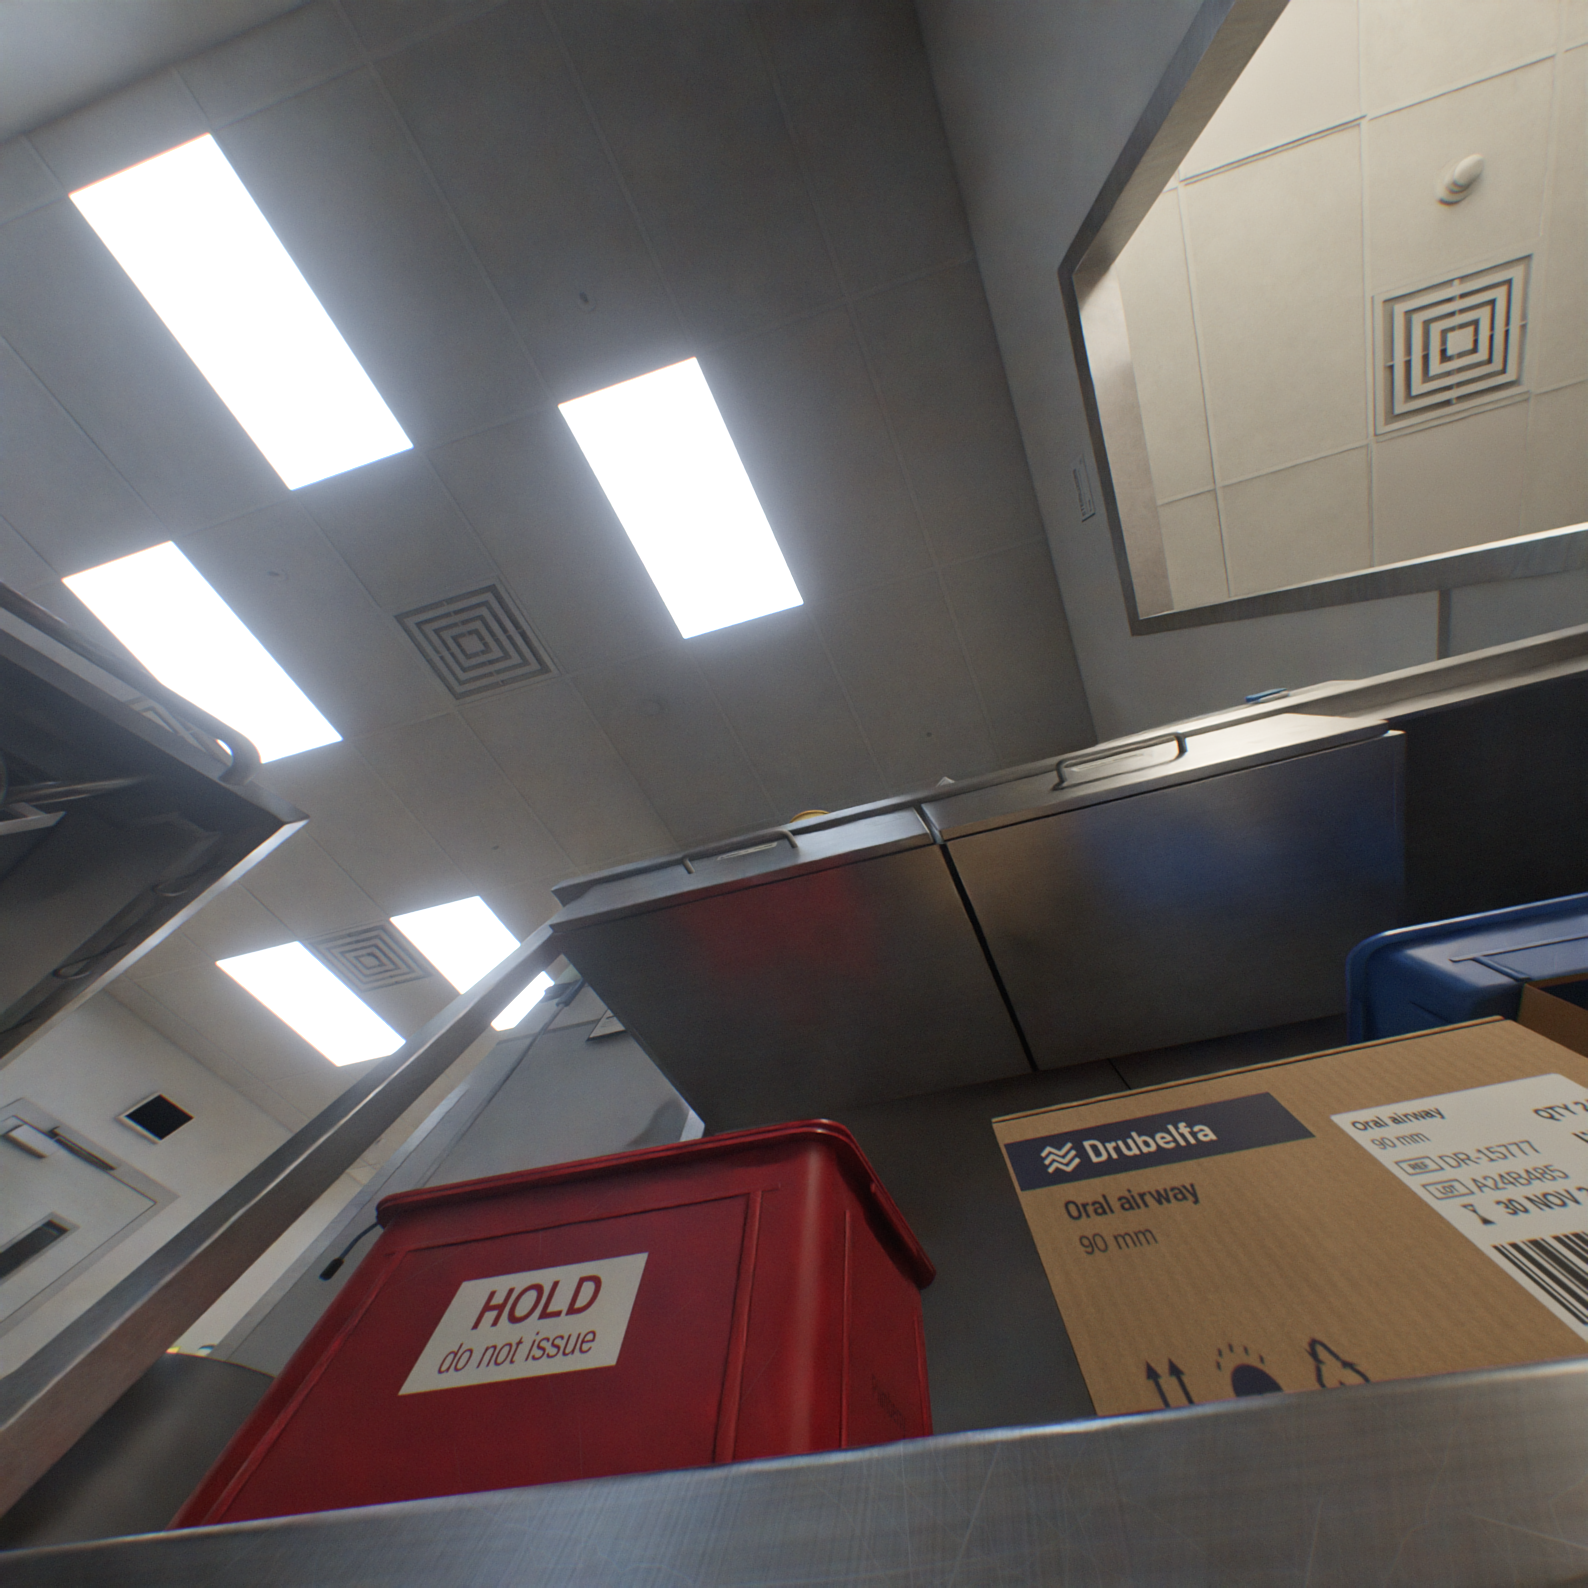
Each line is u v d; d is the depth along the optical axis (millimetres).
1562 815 738
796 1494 138
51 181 1753
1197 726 687
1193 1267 223
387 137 1717
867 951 662
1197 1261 225
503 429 2042
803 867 613
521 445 2064
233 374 1961
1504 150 1750
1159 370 1983
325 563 2229
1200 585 2292
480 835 2762
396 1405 253
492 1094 1104
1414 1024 379
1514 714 678
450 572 2247
